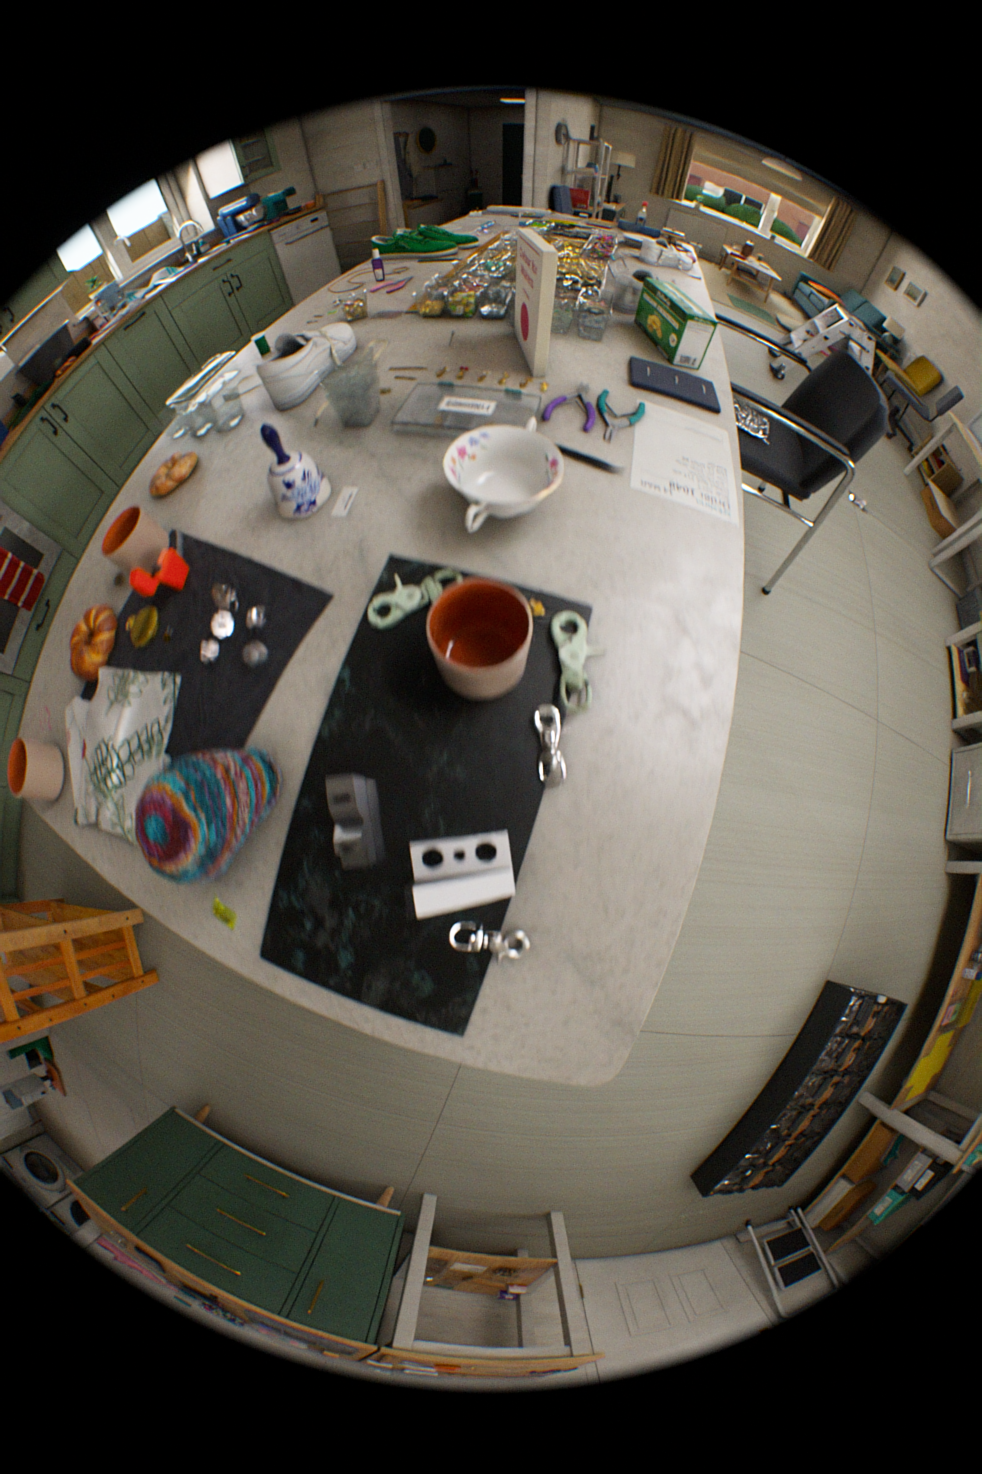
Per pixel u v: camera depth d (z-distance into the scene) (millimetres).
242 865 368
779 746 1146
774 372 1476
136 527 351
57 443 714
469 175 1732
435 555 418
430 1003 345
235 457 458
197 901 361
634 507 429
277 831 374
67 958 646
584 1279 608
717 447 452
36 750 328
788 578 1246
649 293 420
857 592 1246
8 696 948
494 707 389
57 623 424
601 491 433
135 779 372
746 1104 931
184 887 363
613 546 419
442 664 324
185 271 634
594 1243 795
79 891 1068
